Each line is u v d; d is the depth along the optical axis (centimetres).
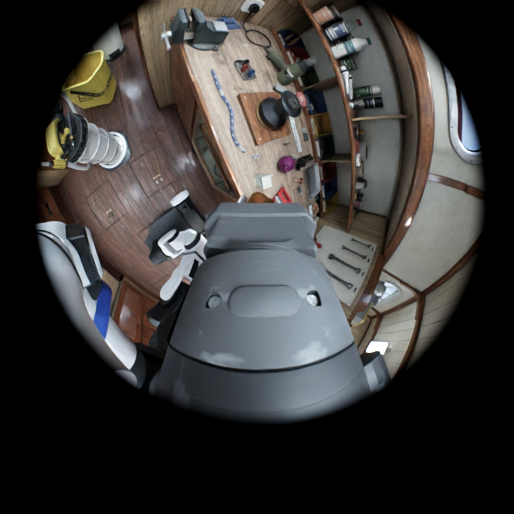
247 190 47.7
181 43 16.2
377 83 28.9
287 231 8.6
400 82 17.6
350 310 32.0
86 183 39.5
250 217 10.4
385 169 51.5
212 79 28.6
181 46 16.9
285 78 39.9
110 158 45.3
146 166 78.1
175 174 96.6
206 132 63.2
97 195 49.5
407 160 30.5
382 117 27.4
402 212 31.6
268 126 42.2
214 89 30.4
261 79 38.7
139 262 81.7
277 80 43.2
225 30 17.0
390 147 43.0
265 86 40.8
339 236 70.2
